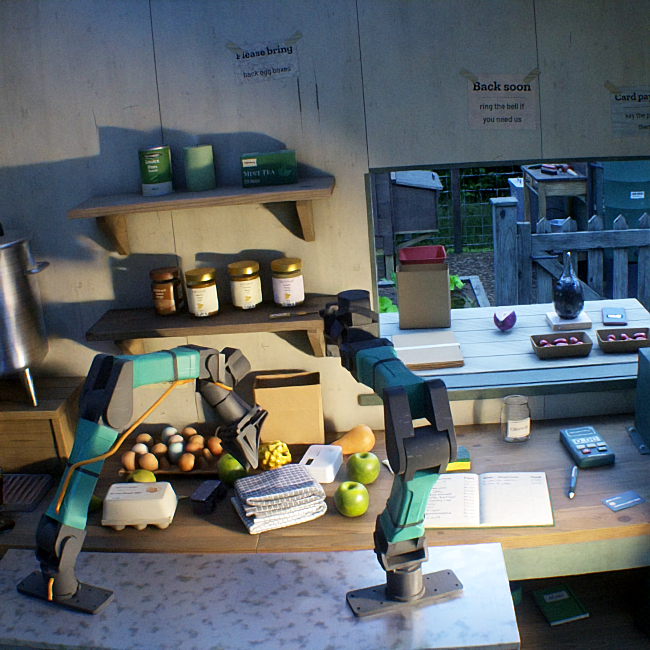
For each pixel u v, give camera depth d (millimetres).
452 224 8357
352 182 1991
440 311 2572
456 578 1454
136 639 1354
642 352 1943
